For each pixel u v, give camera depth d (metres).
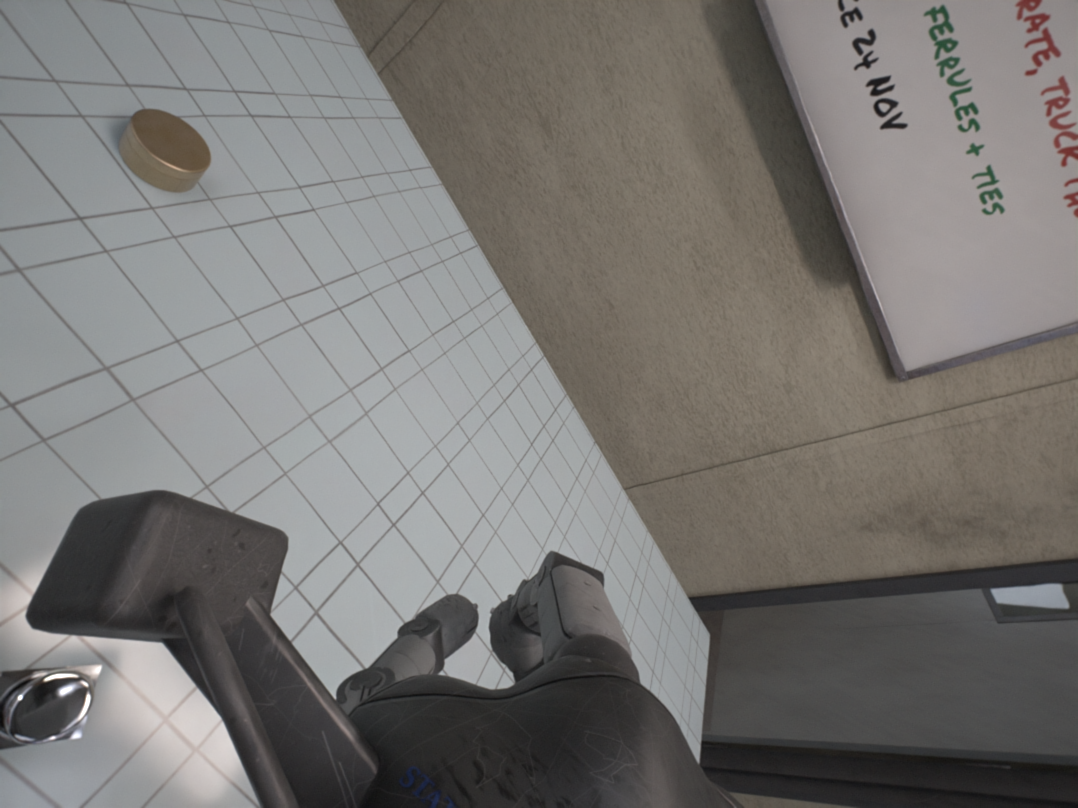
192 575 0.067
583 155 0.934
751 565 1.249
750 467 1.112
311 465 0.436
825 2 0.706
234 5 0.539
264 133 0.514
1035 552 0.974
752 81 0.788
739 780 1.720
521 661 0.181
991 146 0.714
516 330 0.788
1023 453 0.899
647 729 0.081
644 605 0.828
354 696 0.147
